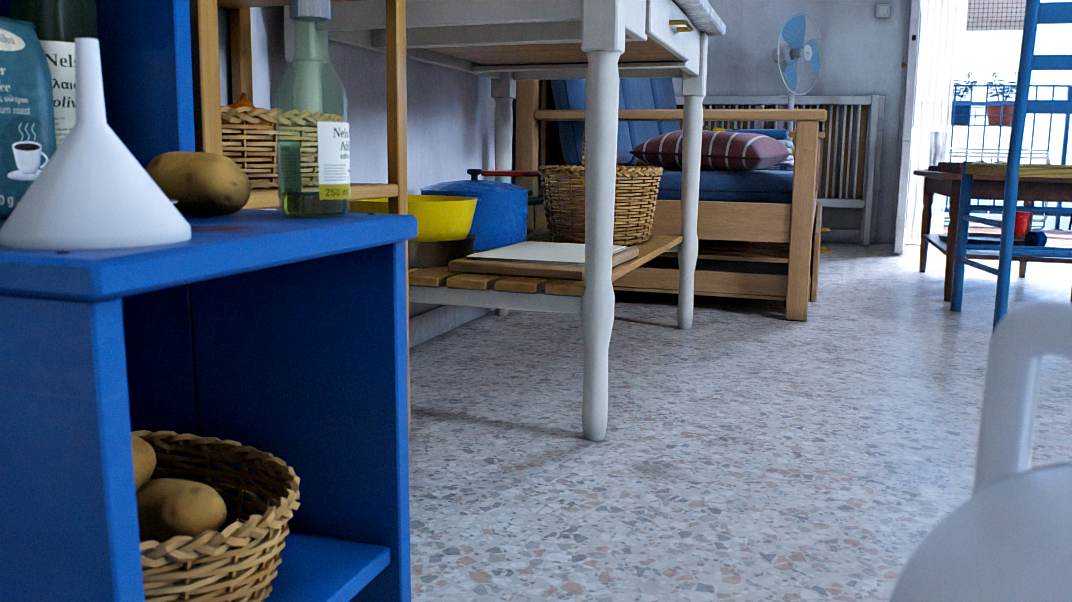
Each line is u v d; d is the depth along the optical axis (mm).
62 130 755
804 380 1771
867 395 1661
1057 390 1704
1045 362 1945
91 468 458
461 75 2235
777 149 2674
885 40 4538
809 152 2336
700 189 2517
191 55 867
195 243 511
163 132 818
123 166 509
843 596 891
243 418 839
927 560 277
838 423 1483
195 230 588
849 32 4589
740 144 2501
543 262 1469
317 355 800
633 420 1491
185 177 693
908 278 3324
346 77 1702
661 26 1605
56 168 494
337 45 1663
